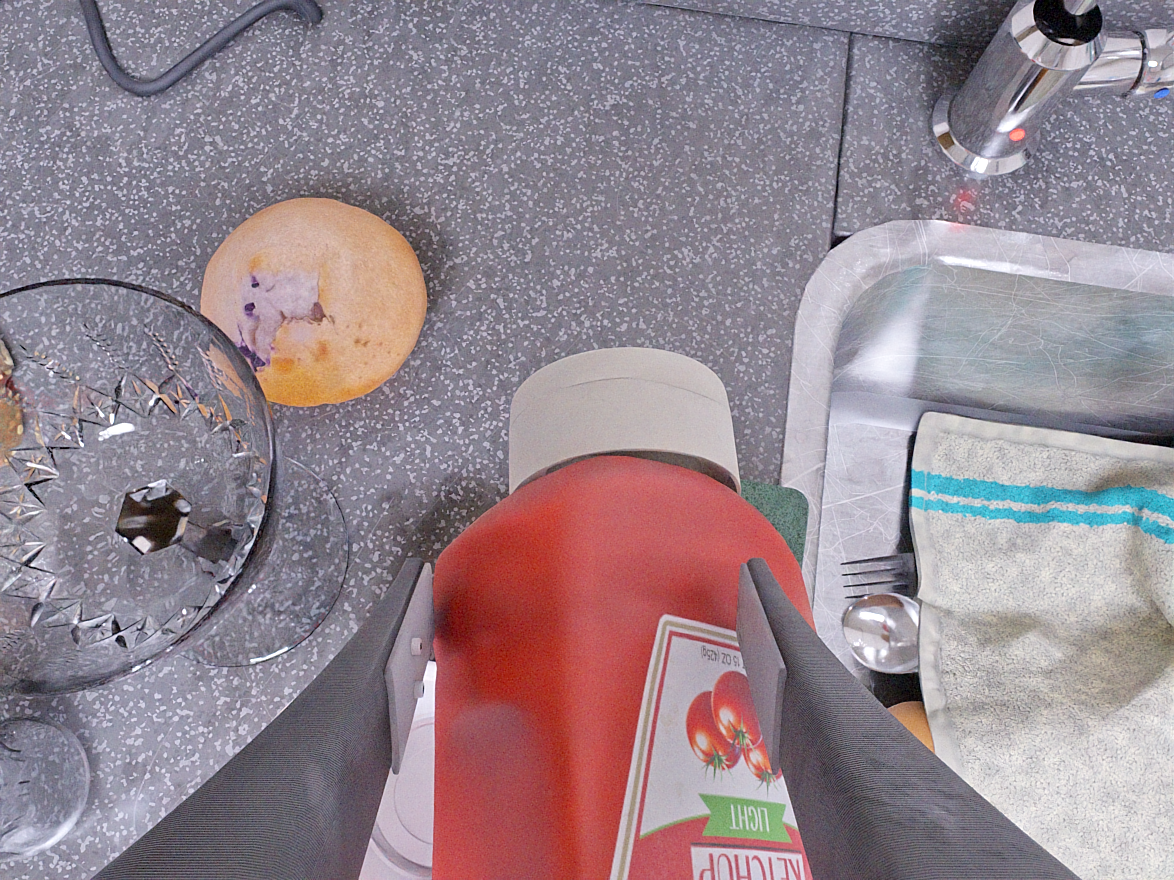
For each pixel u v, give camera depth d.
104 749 0.391
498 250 0.449
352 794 0.118
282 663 0.401
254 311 0.362
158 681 0.398
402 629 0.148
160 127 0.462
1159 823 0.499
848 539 0.610
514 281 0.446
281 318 0.363
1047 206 0.461
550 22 0.481
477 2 0.483
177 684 0.398
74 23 0.475
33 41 0.472
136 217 0.450
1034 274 0.453
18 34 0.473
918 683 0.589
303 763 0.114
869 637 0.594
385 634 0.145
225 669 0.400
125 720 0.394
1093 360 0.528
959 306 0.492
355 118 0.465
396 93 0.469
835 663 0.136
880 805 0.107
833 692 0.129
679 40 0.480
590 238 0.452
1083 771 0.498
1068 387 0.565
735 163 0.463
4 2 0.477
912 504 0.605
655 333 0.441
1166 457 0.586
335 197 0.454
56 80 0.467
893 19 0.468
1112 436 0.613
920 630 0.565
